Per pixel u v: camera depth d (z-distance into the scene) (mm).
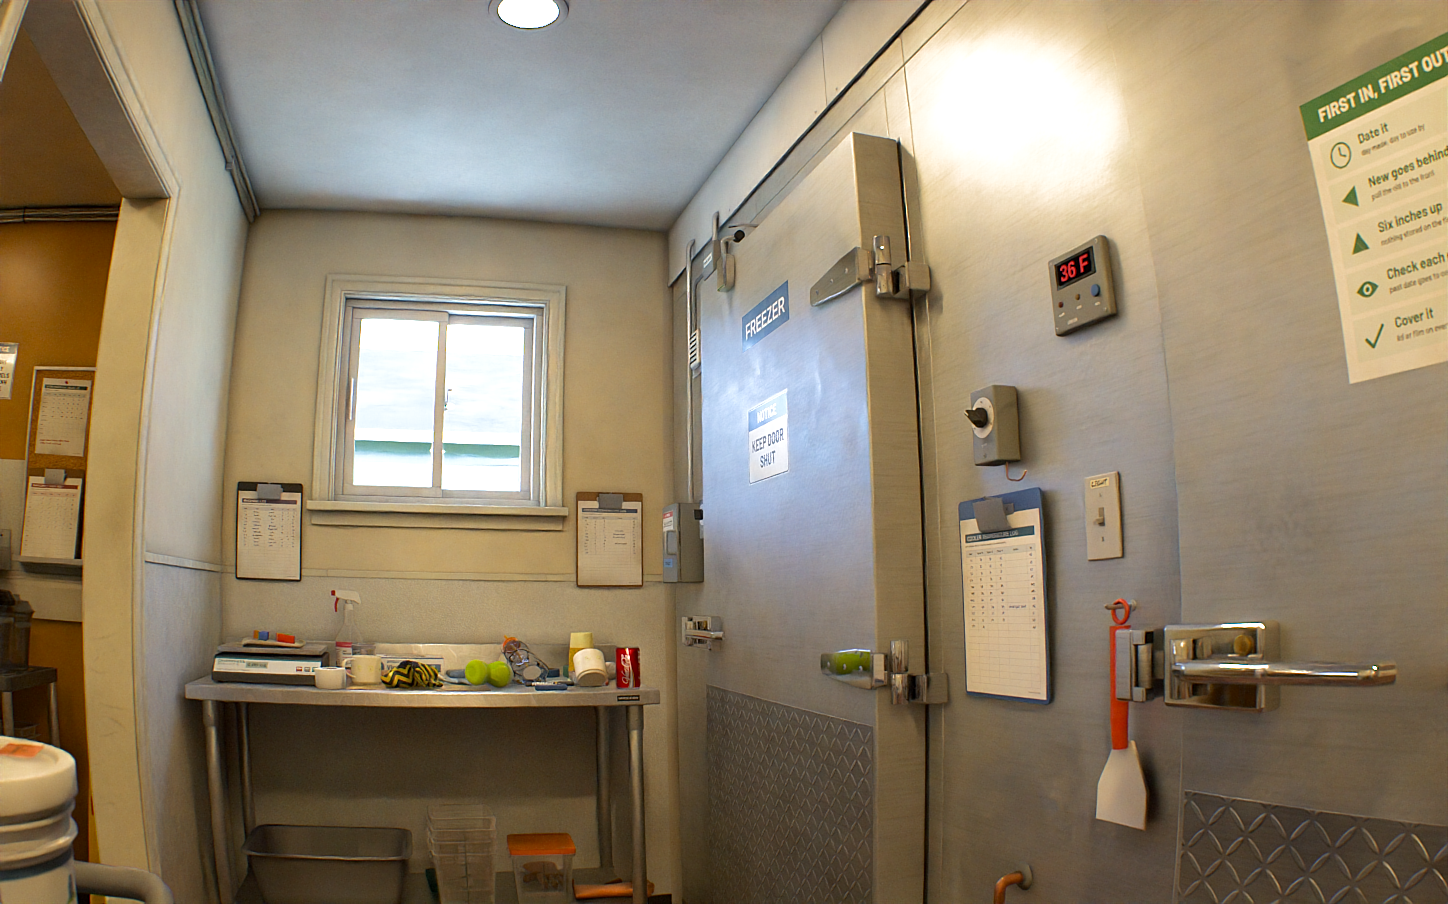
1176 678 850
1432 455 629
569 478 3173
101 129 1527
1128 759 1094
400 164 2736
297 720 2761
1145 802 1051
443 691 2389
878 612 1616
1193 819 868
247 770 2593
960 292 1572
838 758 1714
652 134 2650
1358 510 708
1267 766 783
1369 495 696
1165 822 1035
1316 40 722
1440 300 617
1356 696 690
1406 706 633
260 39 1952
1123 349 1177
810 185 1936
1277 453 808
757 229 2237
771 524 2094
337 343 2975
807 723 1858
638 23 2070
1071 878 1195
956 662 1544
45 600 2505
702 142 2710
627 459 3247
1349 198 709
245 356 2873
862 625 1657
